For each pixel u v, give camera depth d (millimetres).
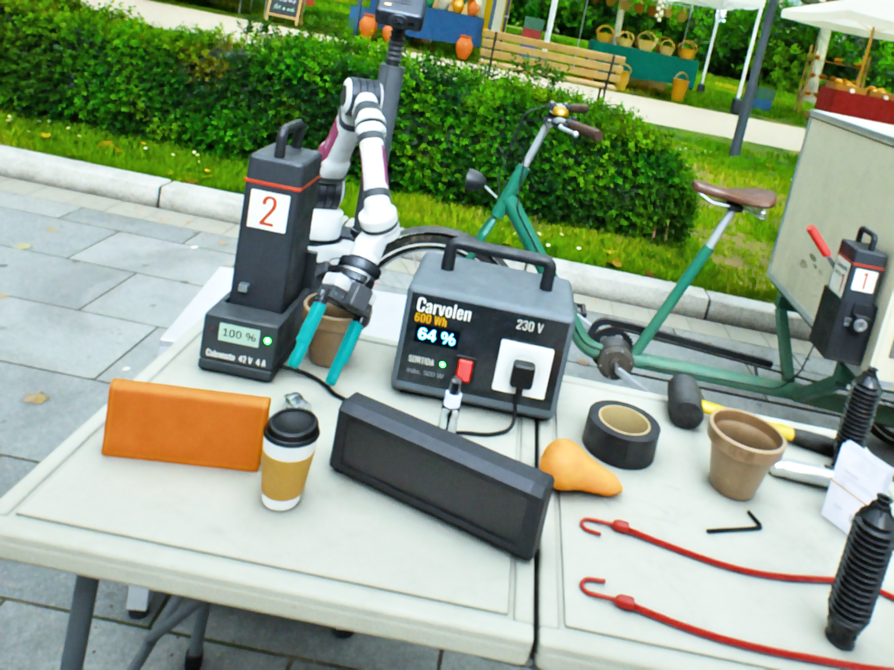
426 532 896
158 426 915
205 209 3866
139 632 1495
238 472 934
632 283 3856
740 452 1051
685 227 4697
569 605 829
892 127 2697
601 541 943
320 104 4532
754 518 1048
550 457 1010
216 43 4975
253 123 4519
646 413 1191
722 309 3862
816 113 2734
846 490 1065
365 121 1284
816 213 2572
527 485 869
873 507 829
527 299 1184
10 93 4518
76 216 3547
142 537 803
